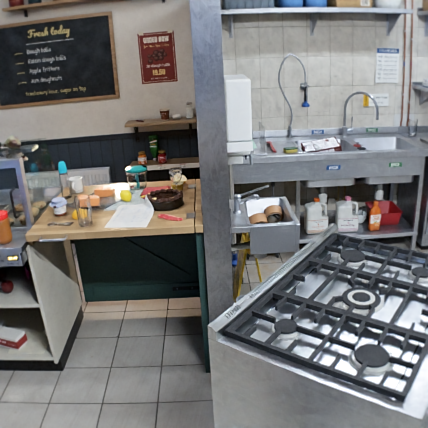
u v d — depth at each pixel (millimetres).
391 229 3697
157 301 3262
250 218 2407
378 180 3487
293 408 1259
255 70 3744
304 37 3649
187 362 2617
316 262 1755
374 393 1105
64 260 2780
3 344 2543
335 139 3505
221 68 1912
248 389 1351
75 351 2745
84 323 3032
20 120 3843
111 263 2981
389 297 1546
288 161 3361
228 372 1382
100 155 3979
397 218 3741
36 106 3804
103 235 2170
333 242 1987
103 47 3634
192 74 3746
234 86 1957
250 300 1501
